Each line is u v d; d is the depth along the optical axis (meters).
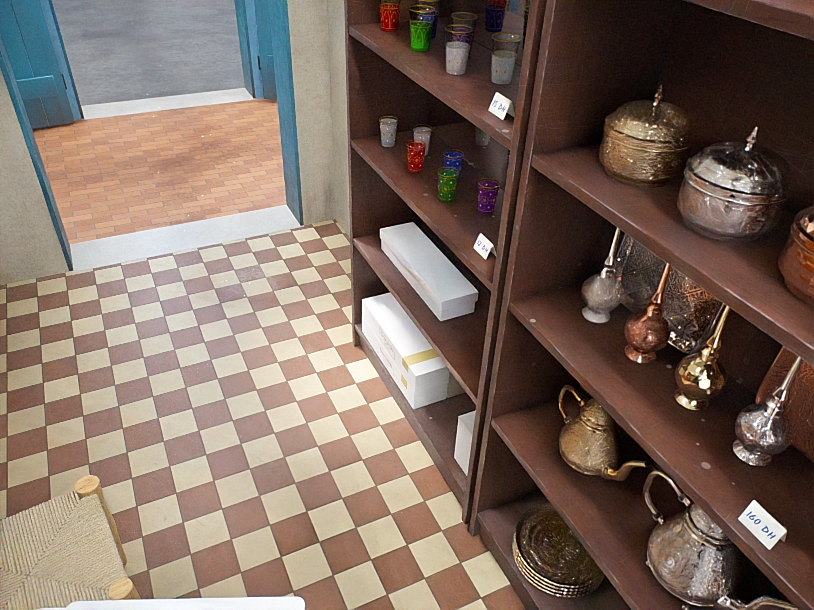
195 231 2.880
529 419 1.462
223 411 2.046
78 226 2.882
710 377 1.006
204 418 2.021
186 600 1.080
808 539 0.874
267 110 4.027
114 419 2.006
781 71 0.923
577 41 1.004
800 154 0.925
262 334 2.346
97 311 2.418
